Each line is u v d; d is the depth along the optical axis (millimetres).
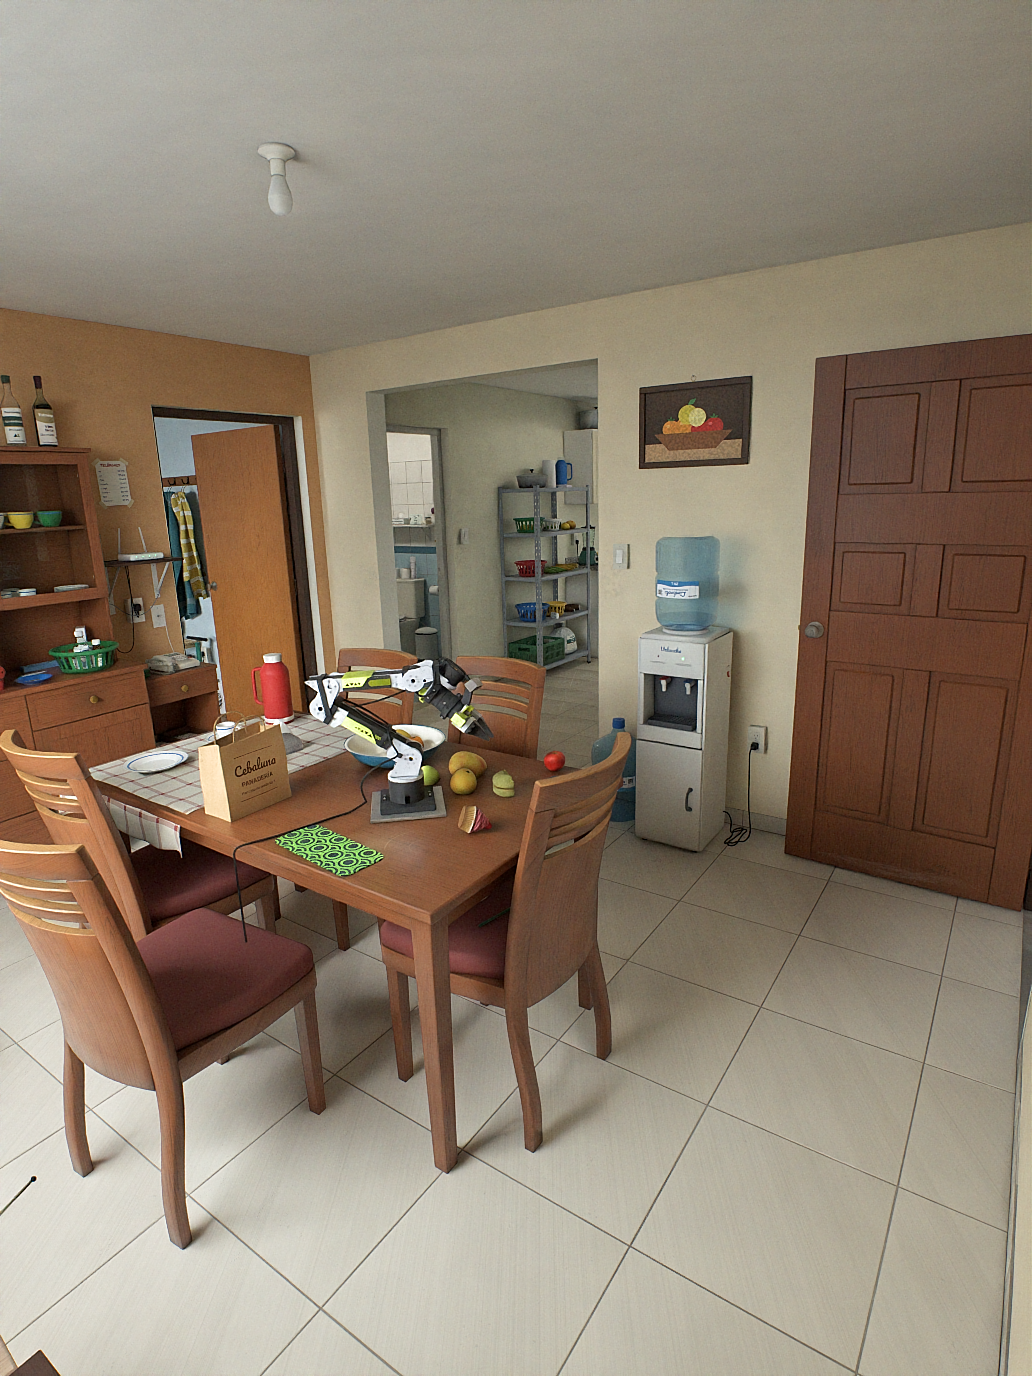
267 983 1693
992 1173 1677
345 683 1861
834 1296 1430
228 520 4901
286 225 2312
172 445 5553
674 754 3183
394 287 3045
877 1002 2269
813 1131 1816
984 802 2693
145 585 3761
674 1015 2248
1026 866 2650
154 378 3668
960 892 2805
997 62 1485
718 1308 1419
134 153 1786
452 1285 1479
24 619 3301
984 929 2619
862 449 2683
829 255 2763
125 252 2487
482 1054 2113
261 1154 1798
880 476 2667
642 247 2635
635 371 3312
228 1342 1380
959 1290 1428
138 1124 1893
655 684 3292
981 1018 2179
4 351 3116
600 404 3442
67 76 1444
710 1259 1514
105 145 1737
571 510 7124
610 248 2637
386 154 1853
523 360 3616
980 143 1851
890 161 1957
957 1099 1891
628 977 2434
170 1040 1499
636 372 3310
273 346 4111
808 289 2848
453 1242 1569
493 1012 2287
